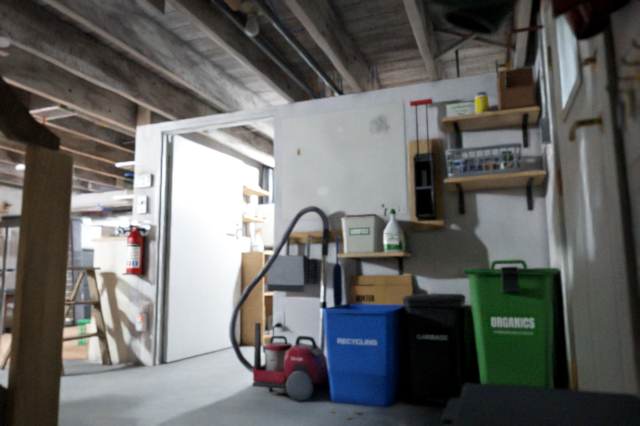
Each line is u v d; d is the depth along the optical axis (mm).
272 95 3526
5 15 2176
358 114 2869
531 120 2459
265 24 2535
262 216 4845
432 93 2722
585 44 1245
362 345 2179
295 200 2951
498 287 2017
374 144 2809
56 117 3258
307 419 1963
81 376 2871
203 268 3702
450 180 2340
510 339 1988
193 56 2783
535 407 782
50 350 1424
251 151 4338
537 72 2449
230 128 4006
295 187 2962
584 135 1325
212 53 2858
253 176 4909
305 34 2644
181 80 2683
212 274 3803
